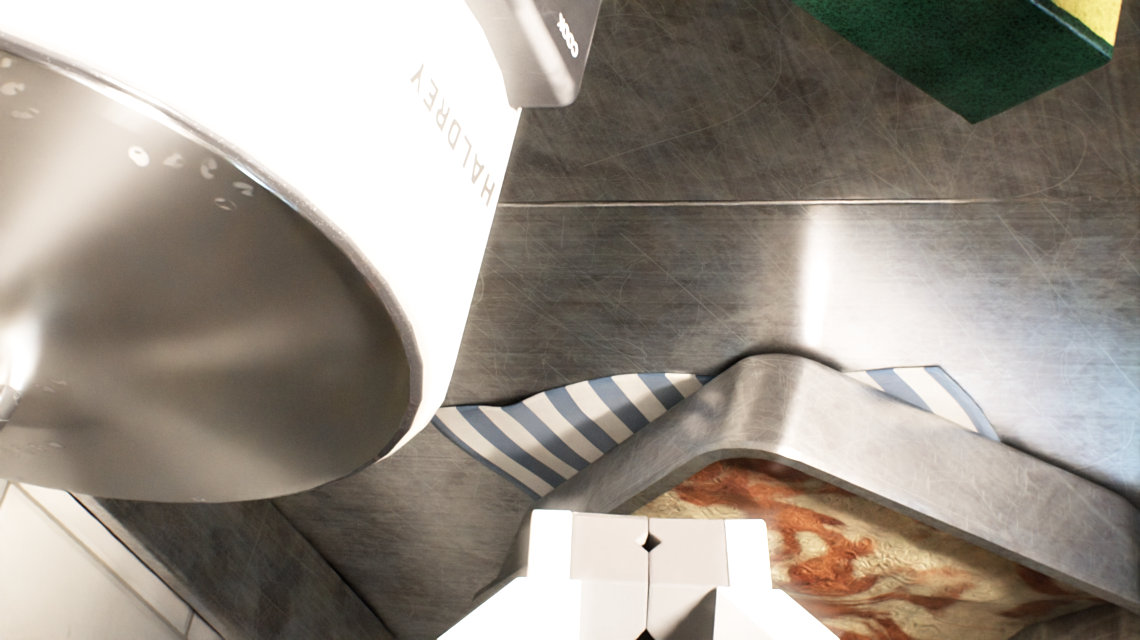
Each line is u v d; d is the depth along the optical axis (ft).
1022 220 3.144
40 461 2.648
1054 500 3.669
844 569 3.837
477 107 2.309
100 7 1.951
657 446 3.759
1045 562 3.558
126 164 2.034
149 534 4.120
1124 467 3.692
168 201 2.072
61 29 1.937
